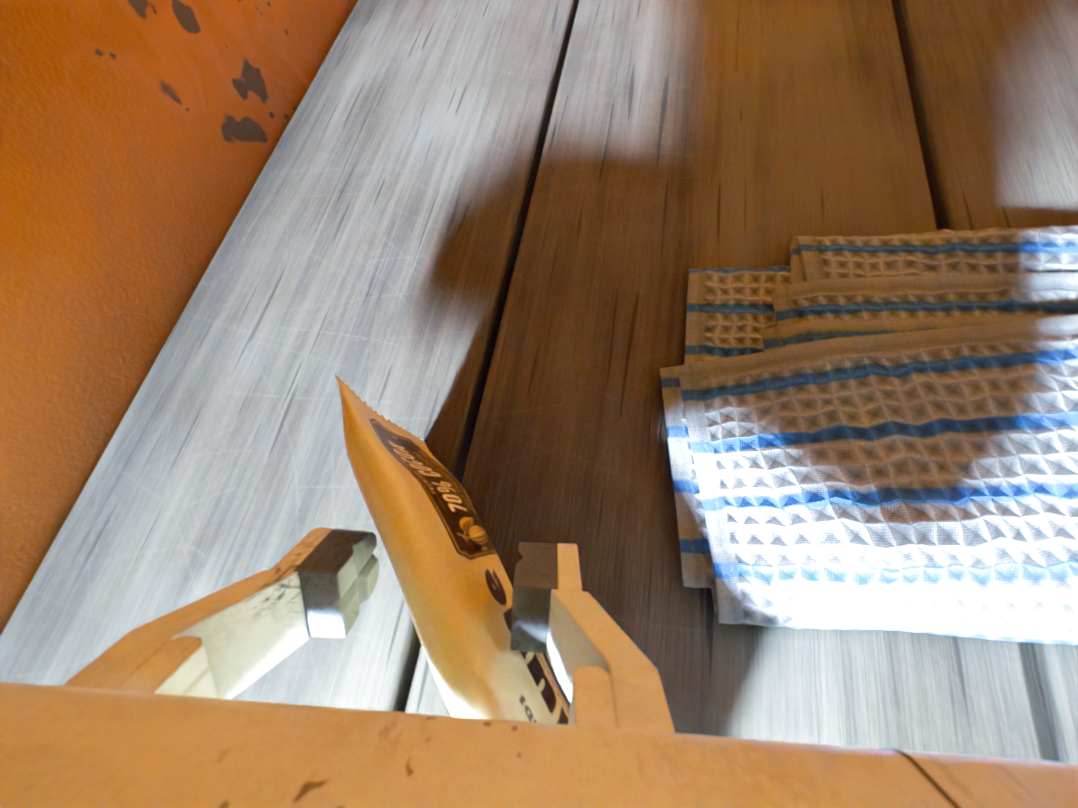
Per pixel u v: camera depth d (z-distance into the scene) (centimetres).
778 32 20.8
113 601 15.2
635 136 19.7
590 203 18.6
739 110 19.2
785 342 13.4
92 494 17.2
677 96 20.3
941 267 13.6
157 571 15.4
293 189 22.6
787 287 14.3
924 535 9.9
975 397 11.2
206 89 20.6
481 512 14.2
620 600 12.5
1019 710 10.1
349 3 29.2
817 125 18.1
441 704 12.2
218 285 20.7
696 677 11.4
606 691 5.6
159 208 19.2
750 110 19.1
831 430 11.5
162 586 15.1
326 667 13.1
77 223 16.4
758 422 12.5
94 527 16.5
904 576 9.8
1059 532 9.8
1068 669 10.3
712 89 20.1
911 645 10.9
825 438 11.5
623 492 13.6
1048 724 10.2
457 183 20.6
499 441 15.0
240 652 7.1
